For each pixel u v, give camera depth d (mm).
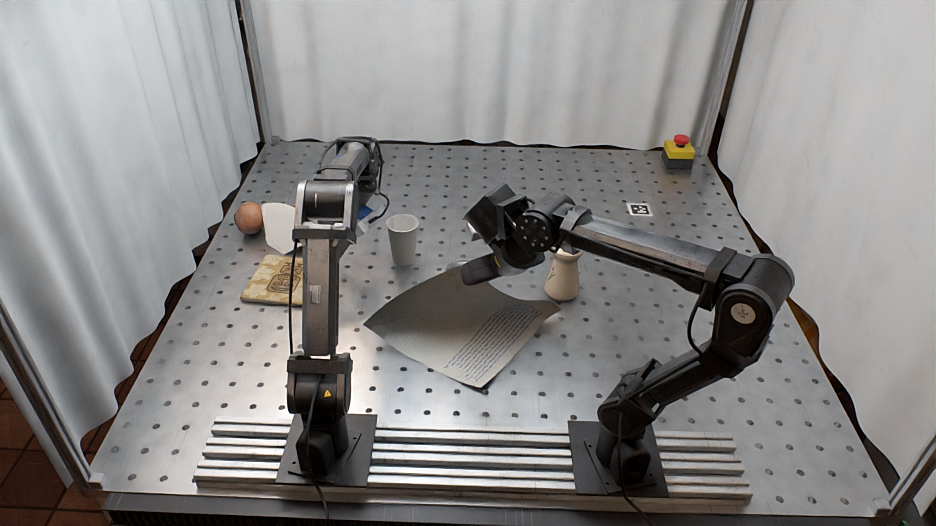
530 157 1891
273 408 1169
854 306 1181
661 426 1147
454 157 1885
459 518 1010
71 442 985
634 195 1737
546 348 1293
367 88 1861
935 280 978
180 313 1360
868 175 1184
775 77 1515
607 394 1203
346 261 1502
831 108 1301
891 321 1087
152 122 1267
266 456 1059
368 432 1085
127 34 1173
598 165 1859
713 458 1059
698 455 1064
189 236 1511
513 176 1806
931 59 1008
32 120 930
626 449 974
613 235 832
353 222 991
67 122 1025
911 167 1036
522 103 1873
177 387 1203
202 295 1405
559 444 1085
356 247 1544
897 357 1058
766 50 1594
